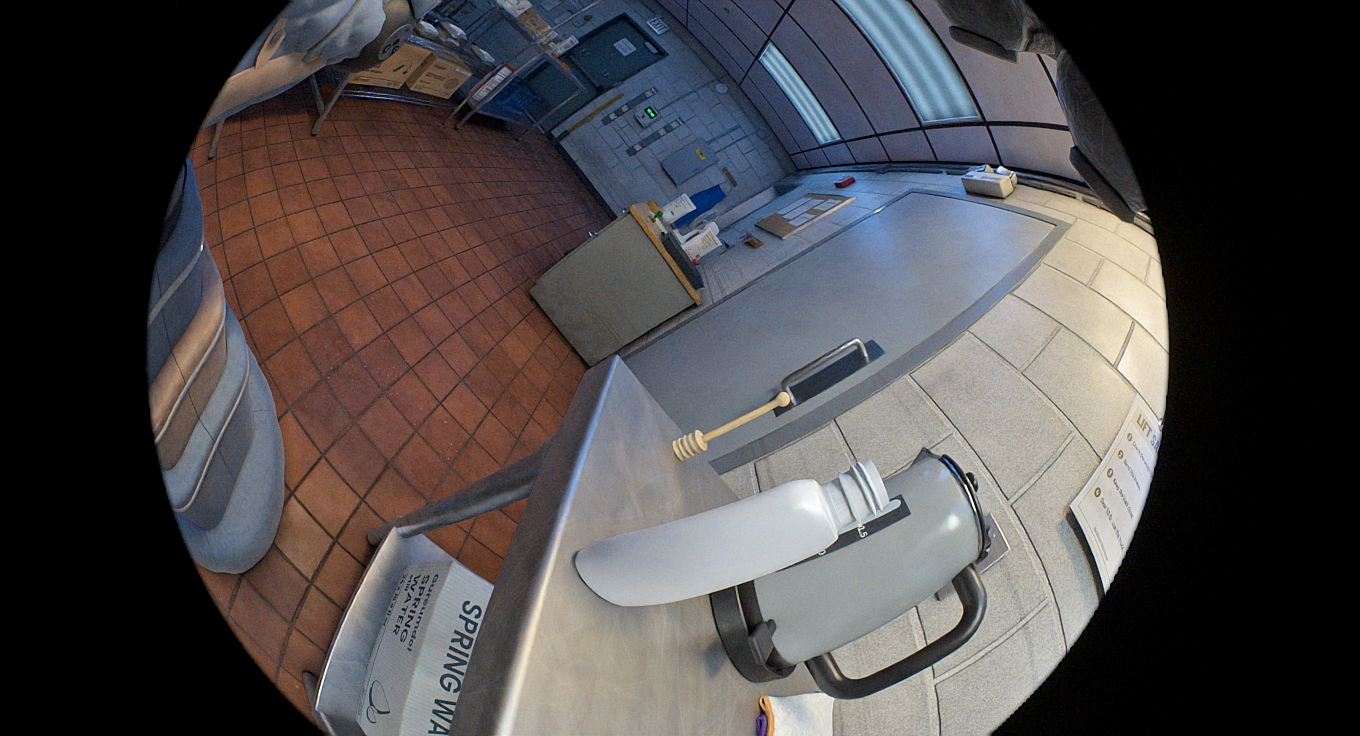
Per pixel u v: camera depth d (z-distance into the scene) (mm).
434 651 217
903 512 186
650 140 4022
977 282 613
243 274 370
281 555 259
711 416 978
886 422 574
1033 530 187
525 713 60
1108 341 168
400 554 409
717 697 135
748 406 910
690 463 321
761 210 3047
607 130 3976
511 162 2545
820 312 1046
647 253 1714
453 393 1081
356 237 882
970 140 936
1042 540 160
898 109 1361
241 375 180
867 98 1577
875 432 576
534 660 84
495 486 323
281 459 342
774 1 1390
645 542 124
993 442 353
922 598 151
